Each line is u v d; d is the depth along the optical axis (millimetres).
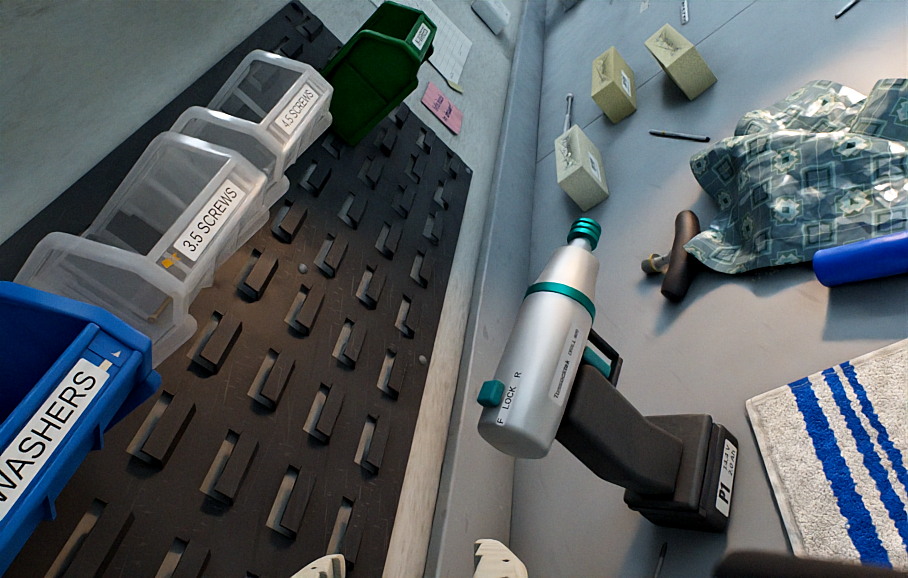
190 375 392
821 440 372
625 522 445
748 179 522
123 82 475
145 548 324
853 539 326
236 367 421
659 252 618
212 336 408
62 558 299
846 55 593
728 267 524
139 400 258
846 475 348
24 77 413
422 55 577
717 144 569
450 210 755
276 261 486
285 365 442
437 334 619
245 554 362
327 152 623
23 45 425
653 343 542
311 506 411
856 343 399
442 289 657
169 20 550
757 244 495
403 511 474
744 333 473
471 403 573
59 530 300
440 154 809
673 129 753
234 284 461
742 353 462
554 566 468
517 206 875
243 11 643
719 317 503
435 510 494
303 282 509
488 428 313
